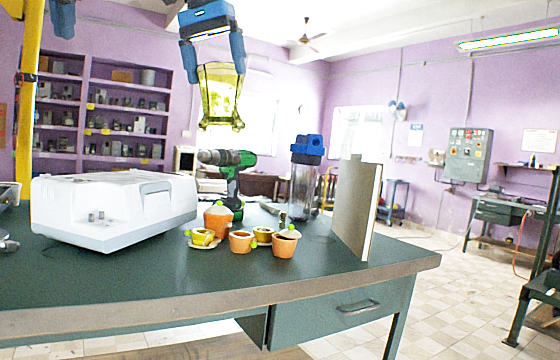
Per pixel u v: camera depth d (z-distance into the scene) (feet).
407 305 2.904
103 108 16.466
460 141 14.385
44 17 13.716
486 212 12.071
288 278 1.908
